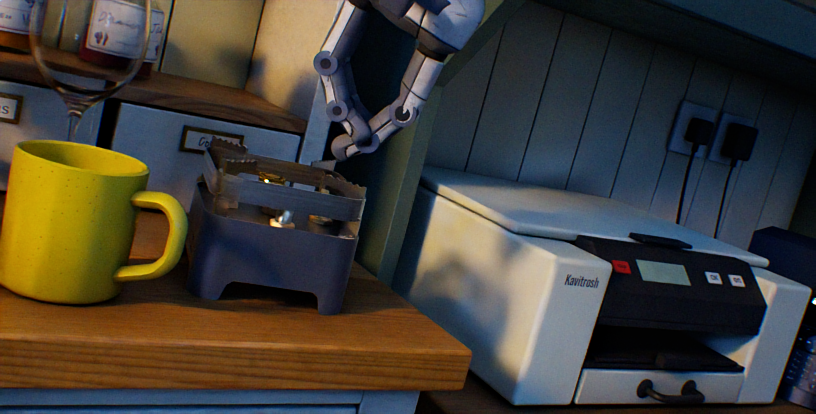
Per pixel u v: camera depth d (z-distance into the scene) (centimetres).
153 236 68.4
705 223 143.5
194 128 75.1
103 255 49.8
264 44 93.2
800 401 103.0
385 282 90.6
